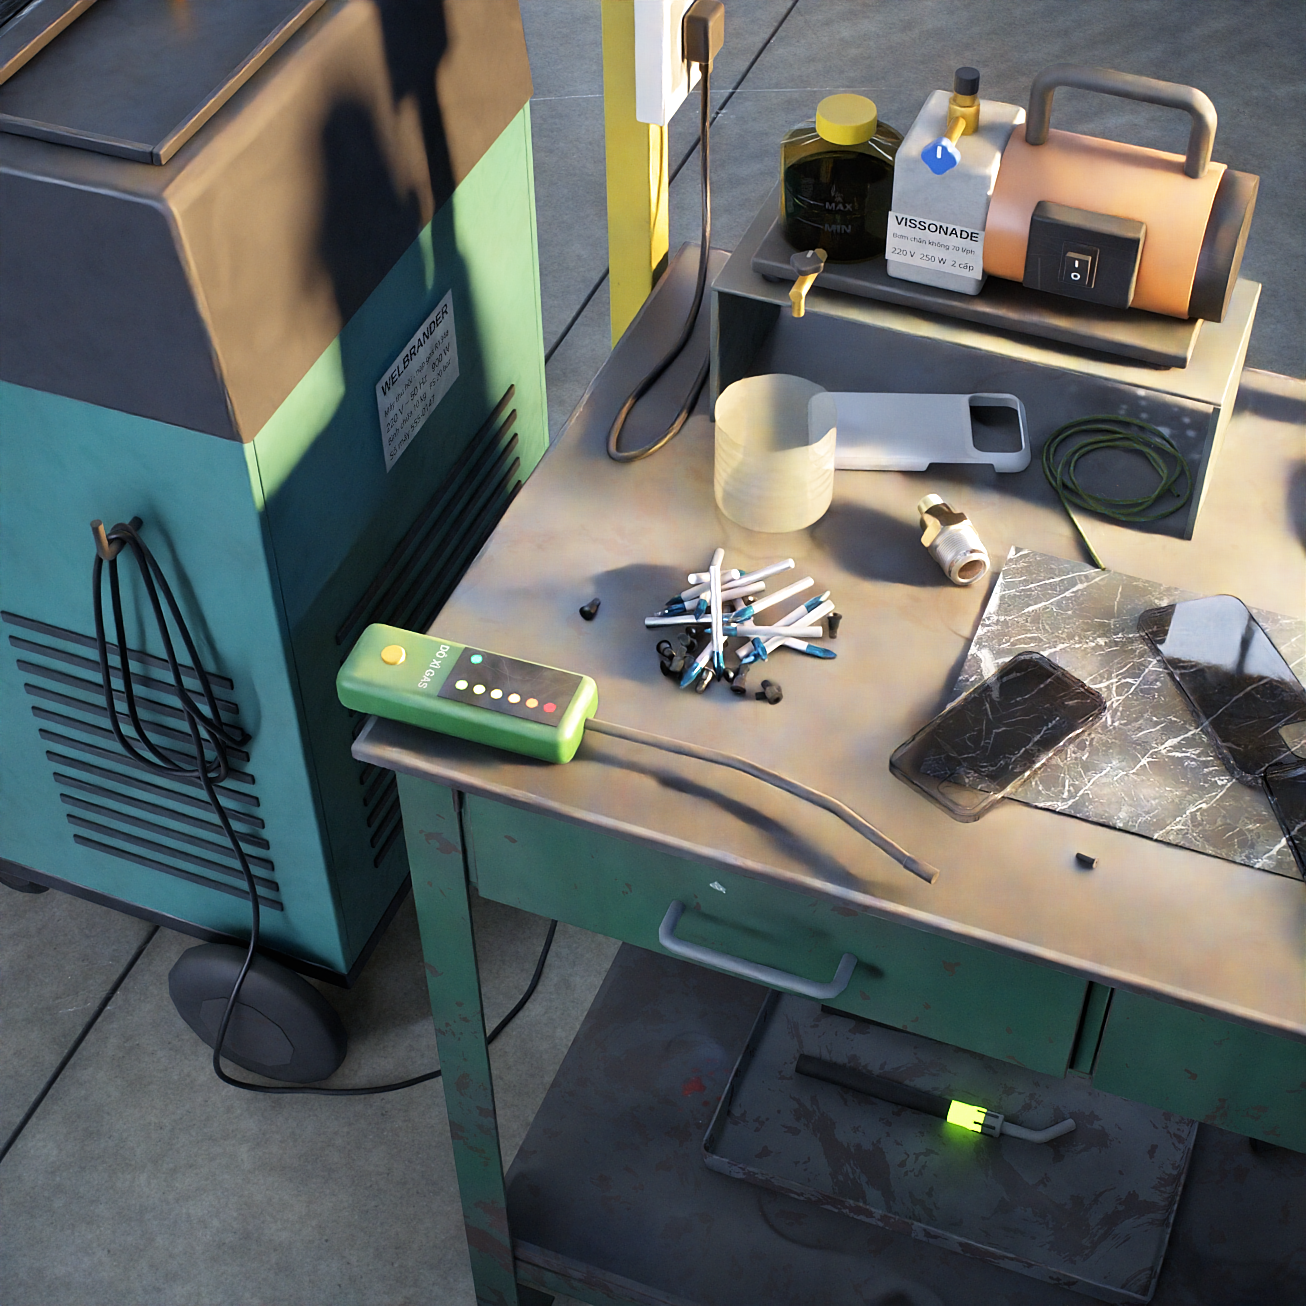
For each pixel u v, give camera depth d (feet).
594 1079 6.693
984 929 4.317
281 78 5.258
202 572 5.829
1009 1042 4.580
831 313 5.043
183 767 6.548
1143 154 4.735
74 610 6.188
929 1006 4.598
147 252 5.016
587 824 4.540
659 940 4.810
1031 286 4.792
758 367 5.578
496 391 6.931
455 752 4.662
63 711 6.589
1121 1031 4.408
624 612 4.957
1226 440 5.360
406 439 6.314
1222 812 4.513
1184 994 4.201
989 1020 4.552
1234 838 4.464
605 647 4.879
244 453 5.420
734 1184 6.430
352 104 5.544
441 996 5.396
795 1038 6.776
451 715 4.622
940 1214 6.337
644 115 5.416
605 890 4.754
